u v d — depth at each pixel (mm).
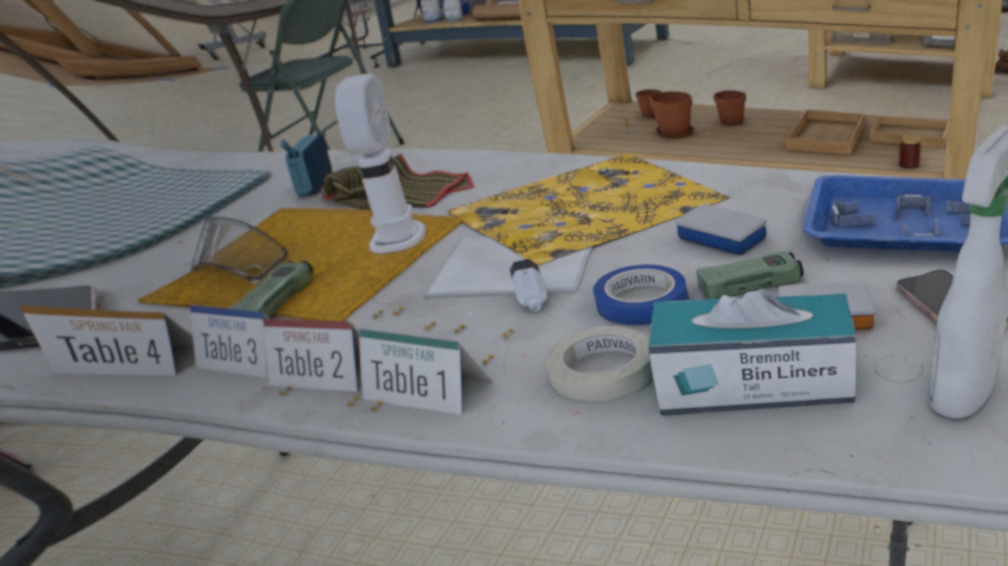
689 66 4481
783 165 2645
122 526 1606
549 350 840
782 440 766
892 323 944
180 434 800
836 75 4388
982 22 2290
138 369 831
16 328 883
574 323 928
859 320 918
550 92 2576
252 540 1590
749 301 769
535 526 1659
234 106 4144
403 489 1736
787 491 734
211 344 835
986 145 666
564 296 977
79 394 801
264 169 1344
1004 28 5386
